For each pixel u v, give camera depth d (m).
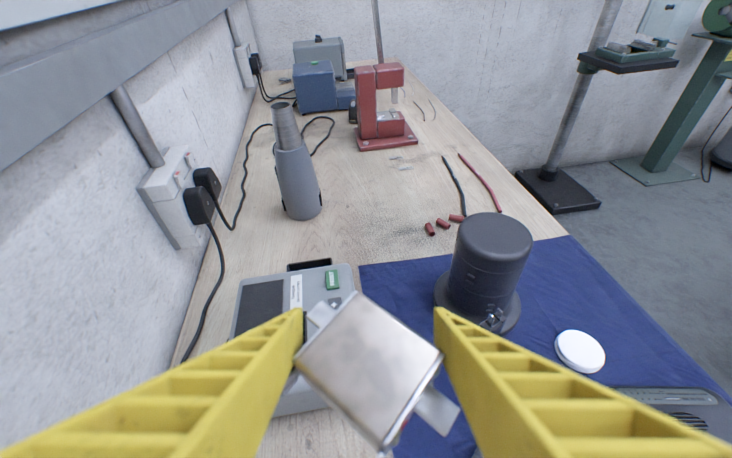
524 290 0.505
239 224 0.684
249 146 0.967
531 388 0.086
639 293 1.508
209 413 0.070
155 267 0.460
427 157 0.843
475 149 0.858
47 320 0.285
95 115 0.384
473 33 1.687
